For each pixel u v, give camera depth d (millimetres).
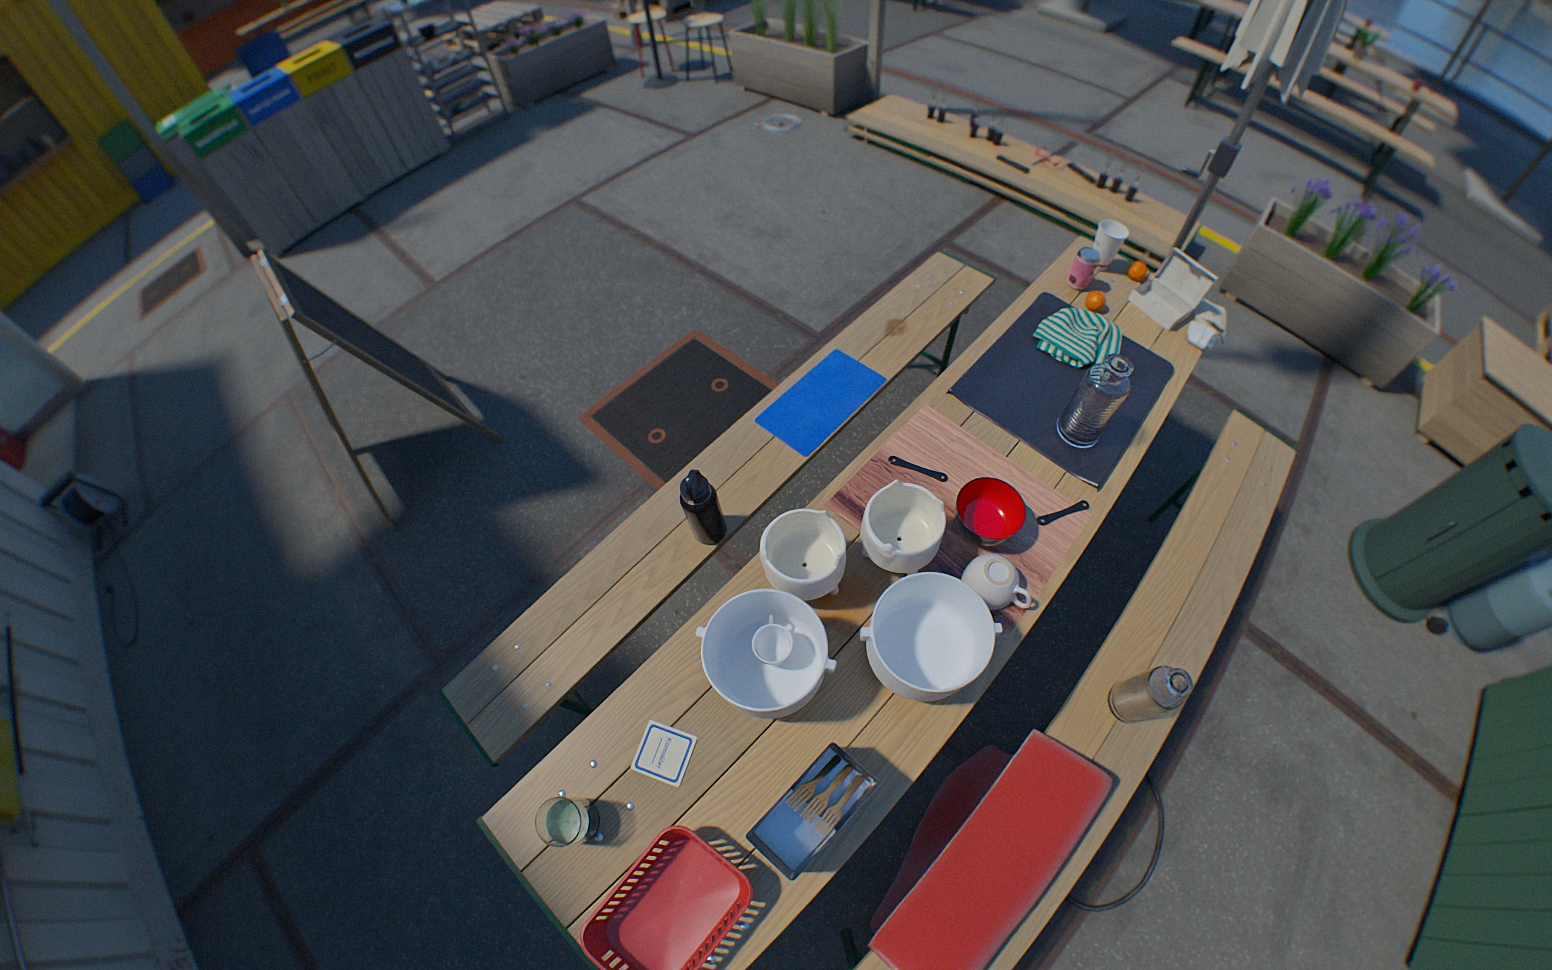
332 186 3273
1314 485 1965
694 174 3261
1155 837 1407
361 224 3356
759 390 2325
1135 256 2635
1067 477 1172
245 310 2993
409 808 1546
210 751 1617
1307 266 2133
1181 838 1395
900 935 965
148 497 2255
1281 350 2354
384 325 2738
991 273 2657
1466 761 1345
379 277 2983
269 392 2558
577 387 2397
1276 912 1240
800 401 1688
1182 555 1373
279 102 2688
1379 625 1644
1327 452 2043
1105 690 1216
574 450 2224
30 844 997
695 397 2326
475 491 2150
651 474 2142
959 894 979
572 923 805
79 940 934
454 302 2779
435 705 1720
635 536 1489
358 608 1908
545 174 3419
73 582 1861
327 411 1598
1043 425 1242
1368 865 1253
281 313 1354
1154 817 1436
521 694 1283
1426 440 2018
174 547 2087
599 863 842
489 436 2288
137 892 1230
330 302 1826
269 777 1579
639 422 2276
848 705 963
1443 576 1419
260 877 1403
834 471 2112
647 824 874
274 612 1907
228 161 2657
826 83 3393
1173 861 1364
